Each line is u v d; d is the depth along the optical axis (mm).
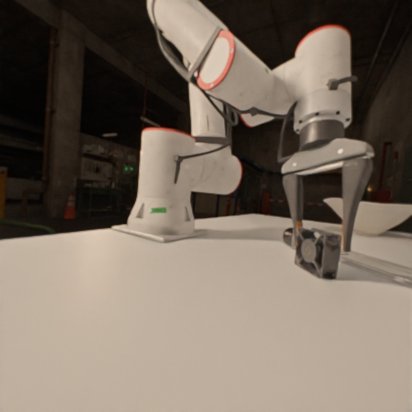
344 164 275
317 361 127
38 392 94
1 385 95
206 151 457
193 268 266
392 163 4808
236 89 321
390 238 735
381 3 4375
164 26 449
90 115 13117
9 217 4970
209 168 490
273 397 101
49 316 147
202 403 95
